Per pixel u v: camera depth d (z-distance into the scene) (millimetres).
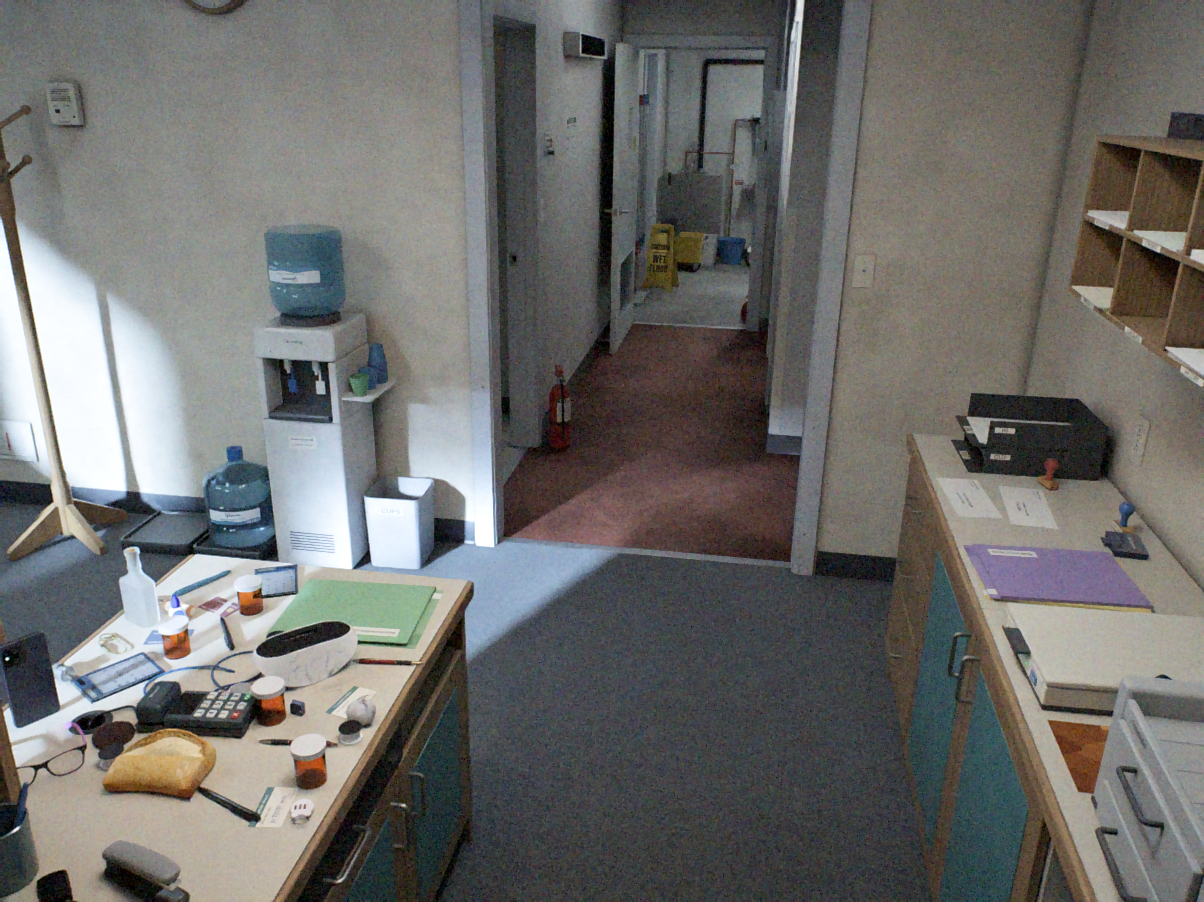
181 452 4119
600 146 6406
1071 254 3043
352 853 1661
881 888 2342
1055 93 3113
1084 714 1614
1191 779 1193
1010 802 1647
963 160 3226
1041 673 1628
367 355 3769
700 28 6866
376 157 3546
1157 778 1192
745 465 4903
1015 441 2565
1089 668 1635
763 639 3378
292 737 1682
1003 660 1763
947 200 3277
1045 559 2105
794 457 5018
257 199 3676
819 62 4399
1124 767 1244
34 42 3608
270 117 3559
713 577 3793
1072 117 3129
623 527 4203
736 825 2532
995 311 3376
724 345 7117
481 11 3309
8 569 3764
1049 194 3219
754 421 5539
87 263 3885
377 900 1797
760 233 7268
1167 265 1794
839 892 2328
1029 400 2767
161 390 4031
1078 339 2920
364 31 3399
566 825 2523
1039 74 3102
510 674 3156
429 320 3730
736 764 2758
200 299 3859
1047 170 3195
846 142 3250
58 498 3922
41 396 3782
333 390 3522
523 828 2510
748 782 2688
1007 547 2157
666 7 6856
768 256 7334
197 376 3980
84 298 3942
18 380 4129
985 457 2592
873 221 3339
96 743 1644
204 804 1525
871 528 3727
